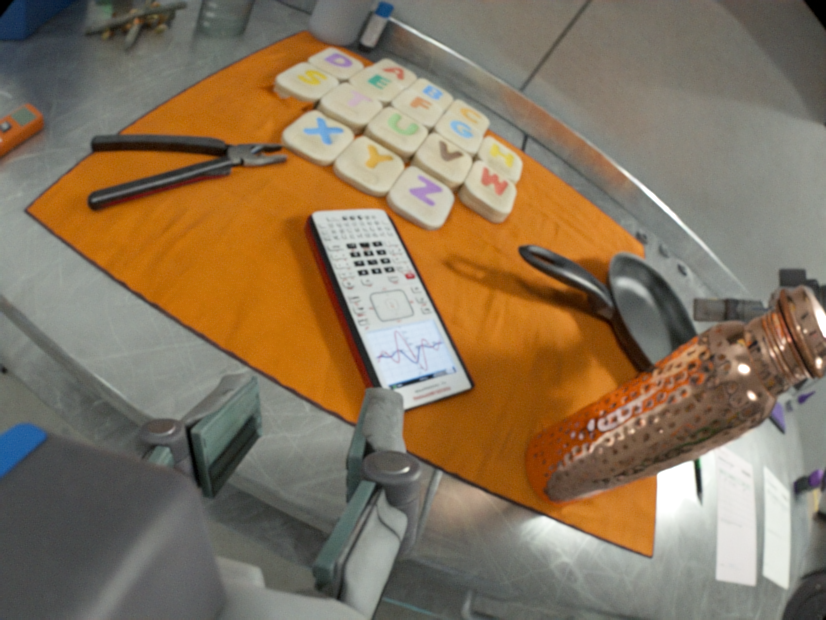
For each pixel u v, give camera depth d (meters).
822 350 0.163
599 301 0.482
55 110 0.323
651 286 0.603
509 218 0.542
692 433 0.230
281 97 0.475
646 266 0.591
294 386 0.311
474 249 0.477
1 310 0.246
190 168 0.349
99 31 0.412
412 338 0.363
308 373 0.321
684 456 0.243
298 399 0.308
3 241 0.244
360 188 0.443
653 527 0.390
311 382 0.319
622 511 0.382
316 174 0.432
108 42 0.408
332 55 0.552
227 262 0.336
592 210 0.675
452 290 0.430
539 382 0.419
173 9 0.451
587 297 0.508
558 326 0.475
